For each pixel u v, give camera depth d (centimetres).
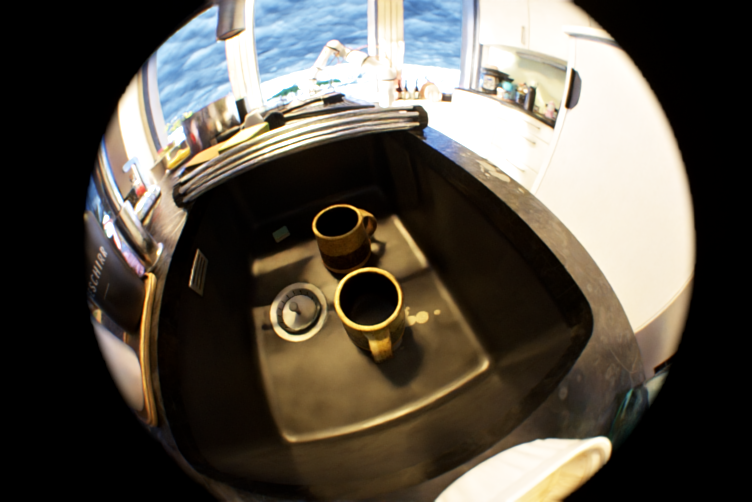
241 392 15.8
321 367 25.2
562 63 54.6
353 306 30.9
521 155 115.8
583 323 9.6
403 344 27.8
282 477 5.1
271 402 19.9
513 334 19.9
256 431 12.8
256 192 38.1
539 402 6.4
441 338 28.2
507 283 19.7
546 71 81.8
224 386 13.4
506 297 20.3
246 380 18.5
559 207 26.3
